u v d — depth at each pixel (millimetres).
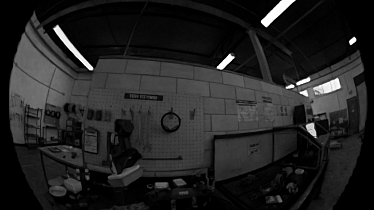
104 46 3202
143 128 950
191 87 1173
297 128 1500
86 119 785
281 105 1595
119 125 439
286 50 2557
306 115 1333
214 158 984
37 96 1540
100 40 2849
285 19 1853
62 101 3182
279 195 467
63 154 842
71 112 3372
